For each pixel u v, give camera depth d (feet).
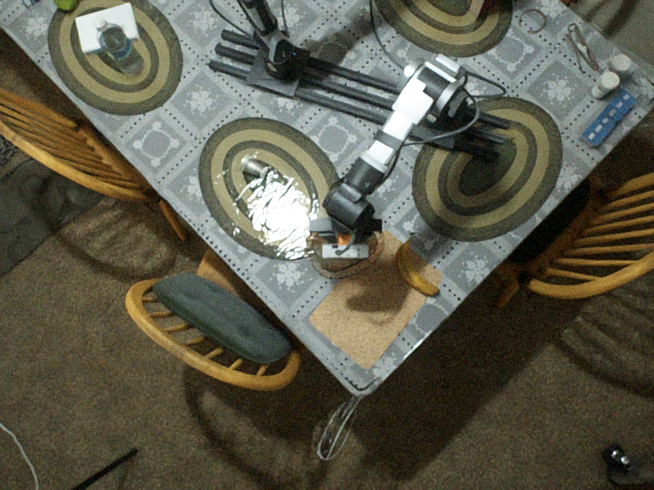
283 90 4.560
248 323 4.794
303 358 6.748
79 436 6.723
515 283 5.787
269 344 4.652
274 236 4.452
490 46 4.631
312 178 4.517
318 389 6.678
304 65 4.588
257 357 4.346
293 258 4.415
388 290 4.333
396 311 4.303
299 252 4.420
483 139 4.471
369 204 3.238
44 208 7.208
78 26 4.779
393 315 4.299
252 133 4.606
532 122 4.504
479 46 4.636
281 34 4.004
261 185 4.528
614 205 5.088
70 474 6.654
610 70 4.409
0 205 7.240
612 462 6.180
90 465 6.660
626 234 4.447
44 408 6.800
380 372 4.246
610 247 4.475
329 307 4.334
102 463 6.657
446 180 4.459
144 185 5.655
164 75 4.732
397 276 4.348
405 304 4.309
